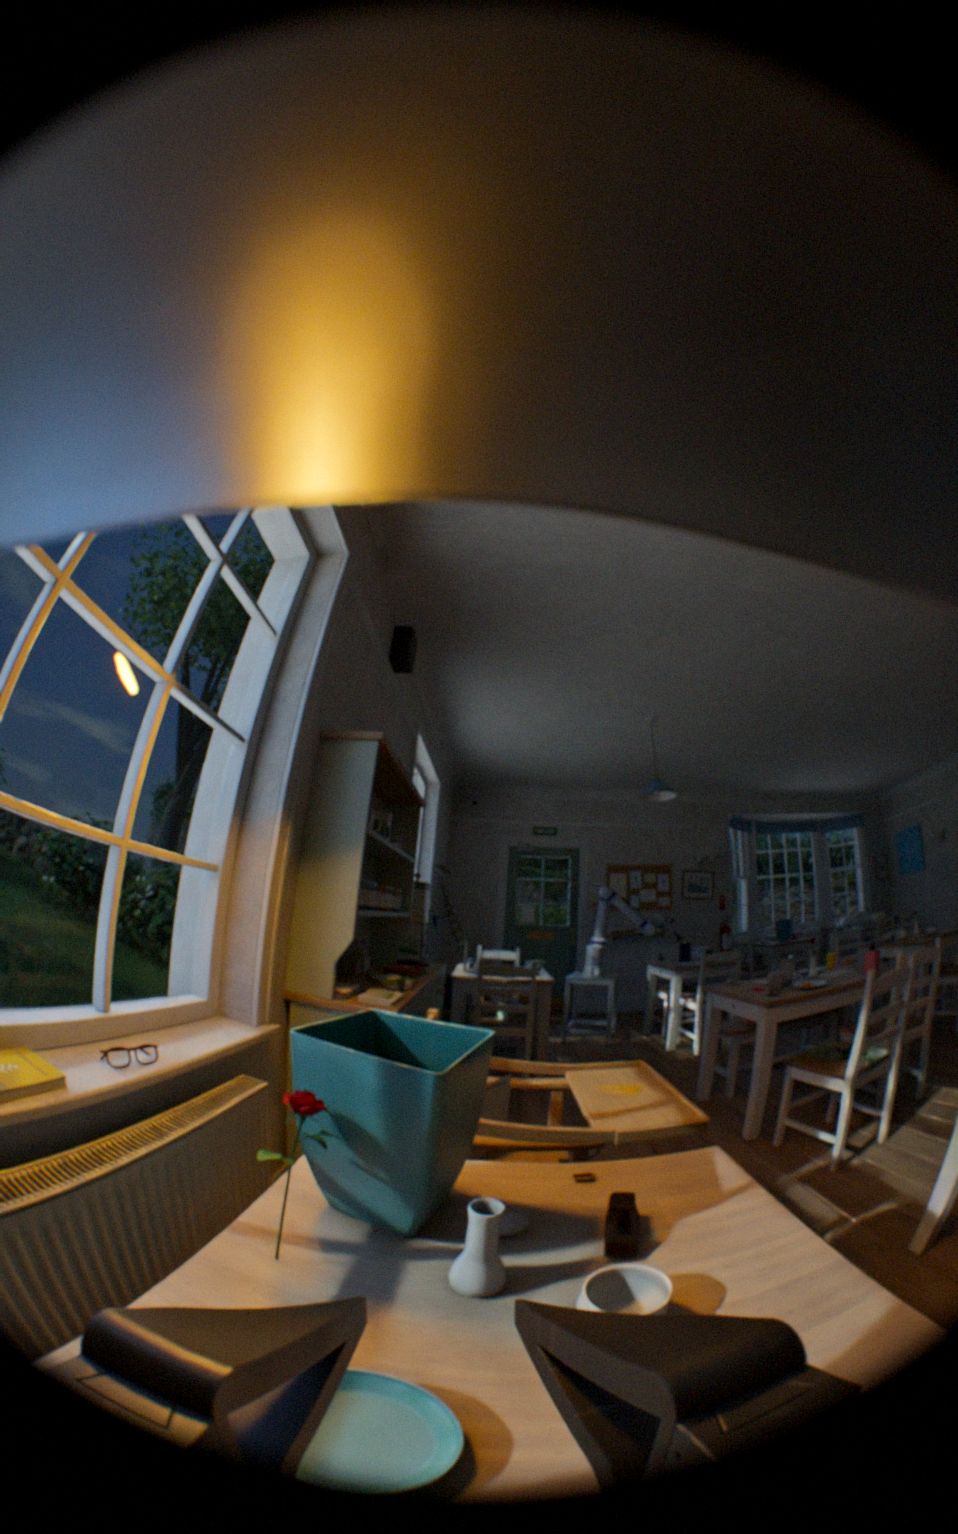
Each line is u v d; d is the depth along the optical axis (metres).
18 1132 0.194
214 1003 0.913
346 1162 0.334
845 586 1.685
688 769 4.523
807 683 2.648
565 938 4.779
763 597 1.962
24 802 0.449
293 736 1.222
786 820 5.459
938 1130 0.545
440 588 2.234
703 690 2.951
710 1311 0.110
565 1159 0.680
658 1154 1.267
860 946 2.529
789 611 2.012
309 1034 0.439
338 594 1.447
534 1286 0.205
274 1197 0.318
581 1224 0.317
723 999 1.861
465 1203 0.376
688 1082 2.068
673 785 5.085
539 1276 0.221
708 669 2.690
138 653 0.715
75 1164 0.227
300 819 1.296
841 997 1.398
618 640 2.527
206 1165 0.465
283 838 1.143
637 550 1.802
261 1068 0.920
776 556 1.670
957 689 2.221
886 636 1.963
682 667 2.711
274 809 1.139
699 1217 0.281
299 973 1.145
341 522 1.388
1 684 0.400
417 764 3.721
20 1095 0.222
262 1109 0.708
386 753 1.525
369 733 1.410
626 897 4.897
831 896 4.929
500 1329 0.140
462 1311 0.166
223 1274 0.150
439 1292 0.195
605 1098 0.728
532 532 1.797
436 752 4.025
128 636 0.682
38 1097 0.249
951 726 2.793
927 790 3.970
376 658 2.029
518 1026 2.409
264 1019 0.953
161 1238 0.260
